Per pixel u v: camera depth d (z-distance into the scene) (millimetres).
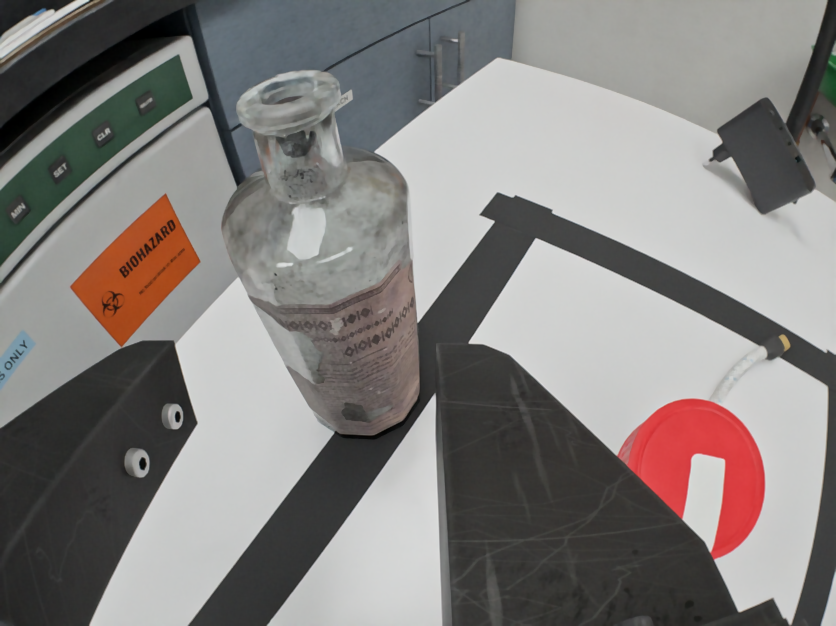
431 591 159
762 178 276
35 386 291
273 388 217
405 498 184
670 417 128
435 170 317
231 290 256
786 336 223
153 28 333
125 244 346
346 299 118
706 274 255
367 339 137
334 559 168
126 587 150
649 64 823
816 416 188
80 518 54
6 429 58
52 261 277
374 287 120
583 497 55
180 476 187
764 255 266
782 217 294
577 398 209
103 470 64
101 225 313
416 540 173
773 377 207
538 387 80
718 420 126
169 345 94
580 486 57
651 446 123
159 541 167
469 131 350
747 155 279
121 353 89
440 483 73
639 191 304
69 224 282
